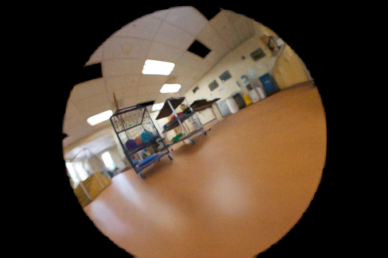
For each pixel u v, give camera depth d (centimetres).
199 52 235.4
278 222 6.9
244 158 32.5
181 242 11.6
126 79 193.4
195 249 9.2
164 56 194.3
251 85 284.6
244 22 108.3
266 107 100.1
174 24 99.6
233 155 40.0
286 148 21.0
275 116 51.7
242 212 13.6
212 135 120.7
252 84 298.1
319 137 11.2
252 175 22.0
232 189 21.7
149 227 18.0
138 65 174.8
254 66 252.6
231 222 12.6
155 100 433.1
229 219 13.6
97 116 225.2
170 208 25.1
